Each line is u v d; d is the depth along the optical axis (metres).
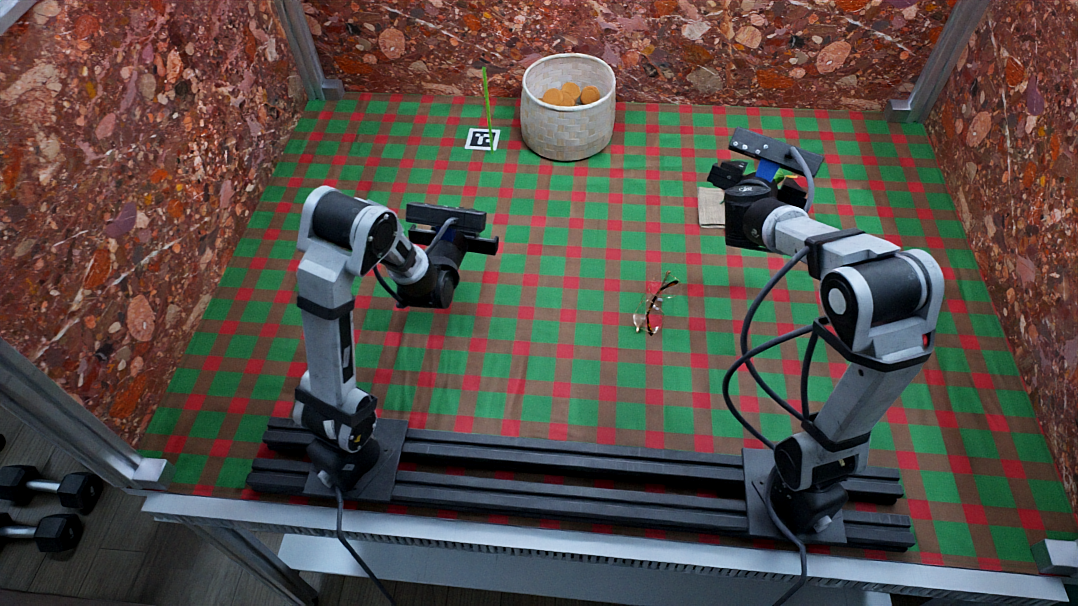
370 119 1.561
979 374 1.102
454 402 1.102
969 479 0.996
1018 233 1.130
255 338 1.193
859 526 0.927
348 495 0.964
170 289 1.128
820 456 0.796
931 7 1.319
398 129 1.535
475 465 1.021
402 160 1.470
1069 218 1.011
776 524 0.902
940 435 1.040
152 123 1.056
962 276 1.226
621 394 1.101
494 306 1.219
